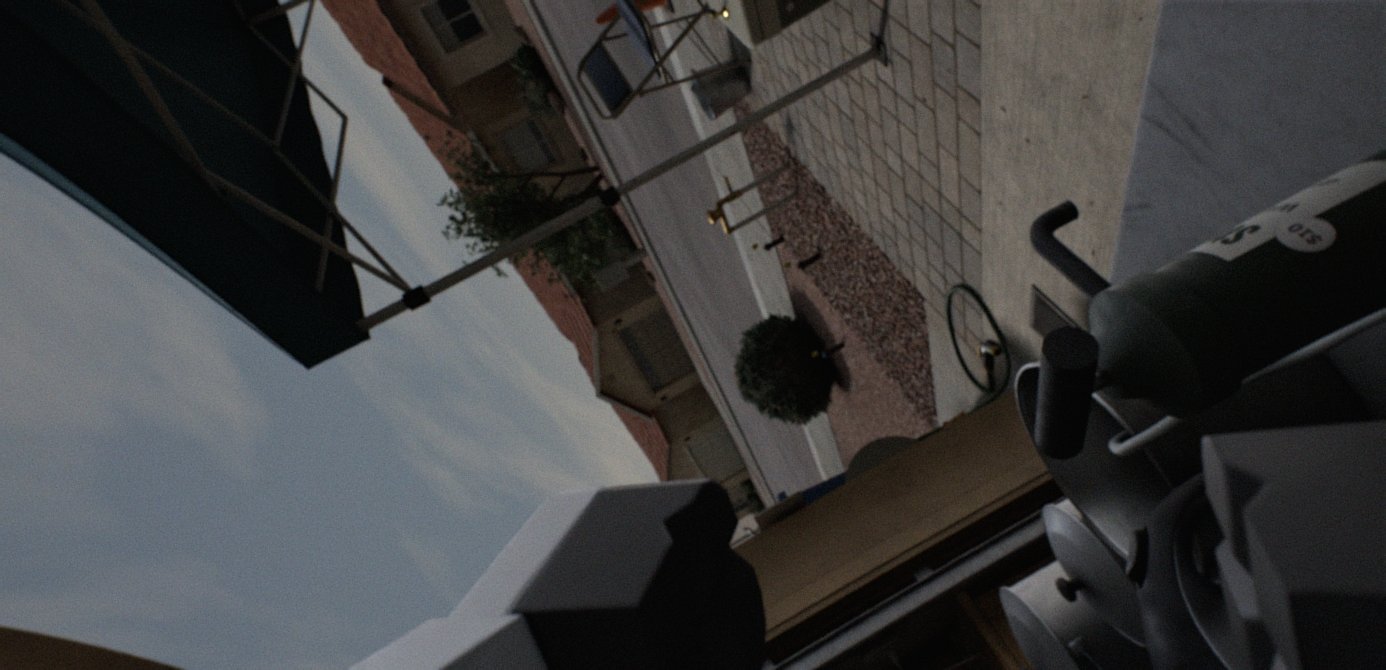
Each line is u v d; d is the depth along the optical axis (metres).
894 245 3.578
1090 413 0.703
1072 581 0.851
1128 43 1.682
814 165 4.068
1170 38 0.518
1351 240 0.360
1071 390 0.356
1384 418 0.530
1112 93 1.799
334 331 2.558
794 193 4.669
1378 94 0.427
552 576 0.058
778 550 2.119
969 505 2.047
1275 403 0.534
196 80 3.375
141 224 2.114
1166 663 0.424
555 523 0.064
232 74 3.665
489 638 0.053
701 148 2.685
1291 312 0.357
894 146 3.025
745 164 5.530
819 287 5.354
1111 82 1.784
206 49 3.658
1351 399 0.535
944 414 4.221
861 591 2.038
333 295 2.806
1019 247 2.538
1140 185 0.614
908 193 3.133
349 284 2.826
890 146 3.059
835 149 3.652
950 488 2.095
